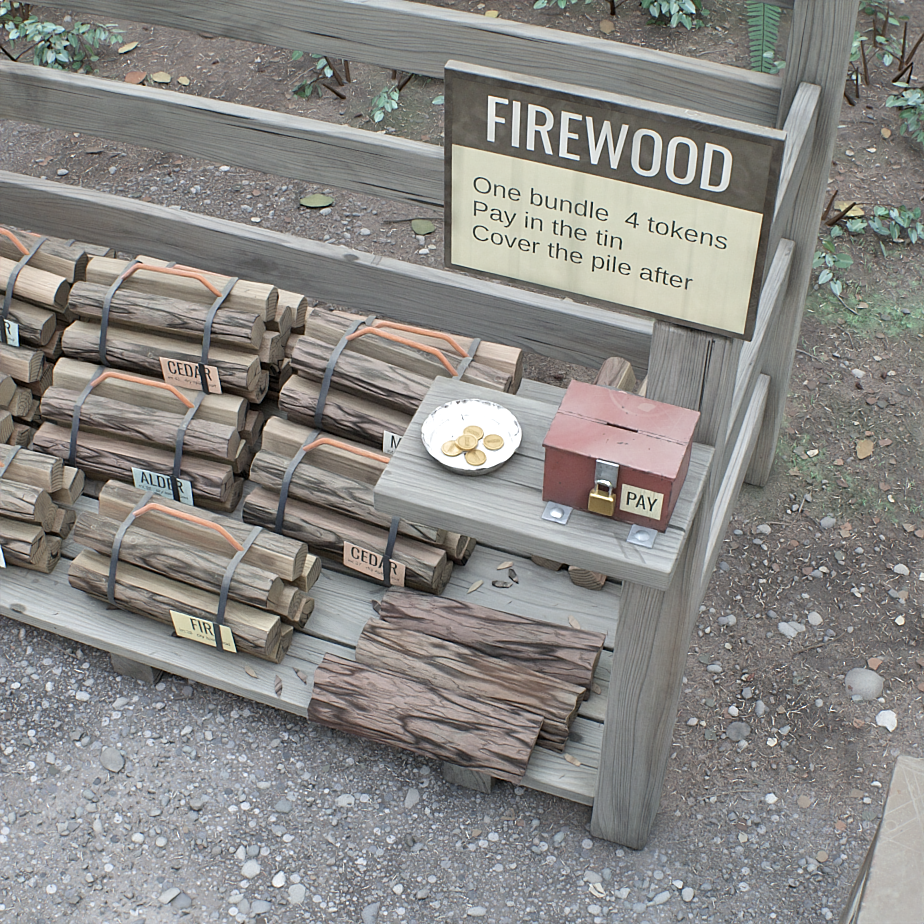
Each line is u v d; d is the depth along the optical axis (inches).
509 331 118.70
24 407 114.18
